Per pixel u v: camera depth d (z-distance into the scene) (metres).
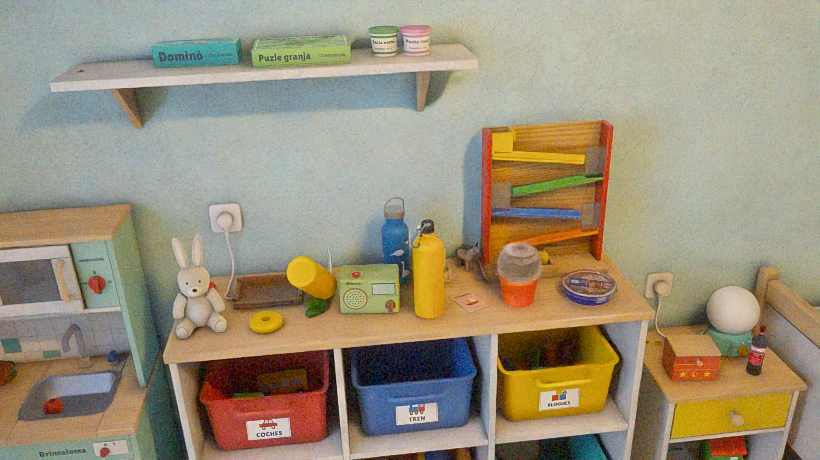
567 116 1.900
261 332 1.675
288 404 1.777
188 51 1.592
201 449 1.825
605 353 1.922
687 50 1.863
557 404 1.883
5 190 1.803
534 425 1.890
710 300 2.057
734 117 1.960
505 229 1.925
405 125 1.857
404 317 1.730
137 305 1.844
